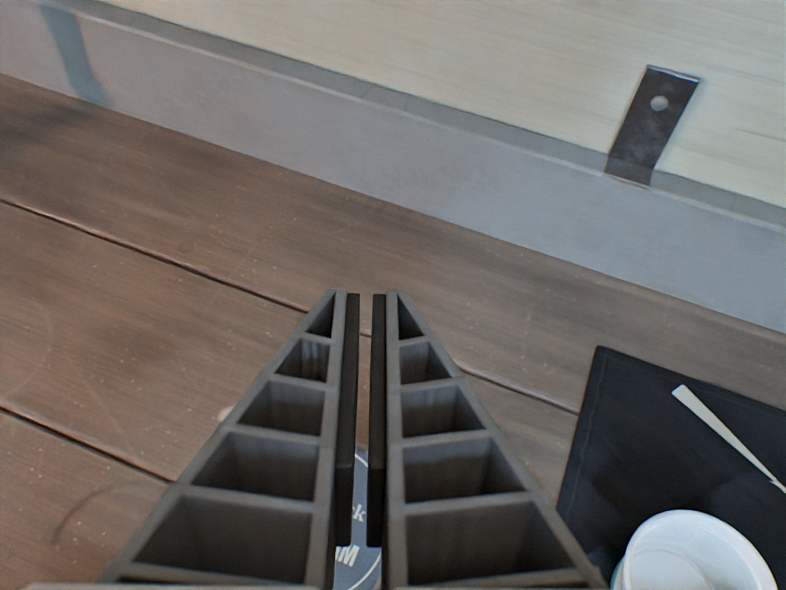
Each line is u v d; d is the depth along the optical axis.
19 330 0.425
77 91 0.545
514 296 0.464
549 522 0.065
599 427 0.409
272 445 0.073
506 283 0.470
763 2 0.323
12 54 0.540
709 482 0.392
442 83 0.430
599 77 0.386
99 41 0.489
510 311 0.457
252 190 0.507
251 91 0.470
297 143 0.494
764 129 0.373
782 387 0.435
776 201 0.405
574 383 0.427
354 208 0.503
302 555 0.069
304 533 0.066
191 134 0.533
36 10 0.489
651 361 0.440
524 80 0.406
